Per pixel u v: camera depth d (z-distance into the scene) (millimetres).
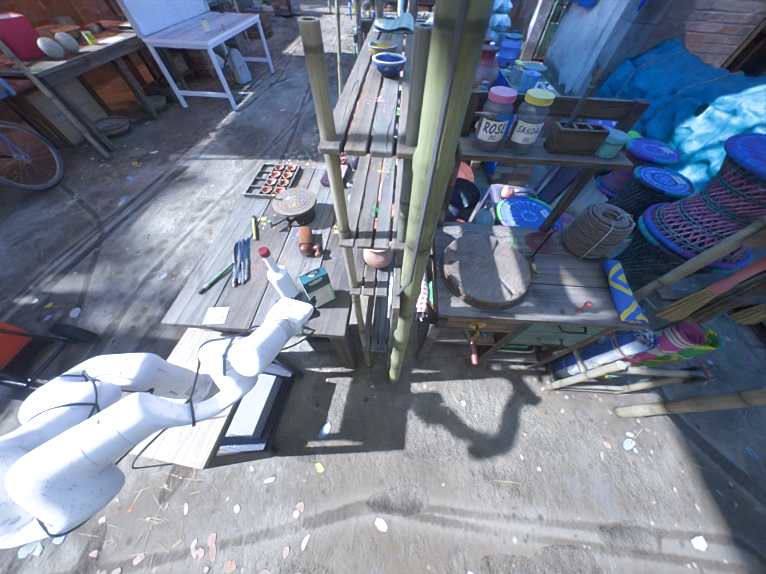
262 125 3341
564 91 3881
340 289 970
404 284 532
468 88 249
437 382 1507
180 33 3092
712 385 1542
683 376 1092
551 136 762
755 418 1442
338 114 424
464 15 188
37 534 373
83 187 2475
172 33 3082
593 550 1110
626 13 2832
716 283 784
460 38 200
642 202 1155
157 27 3116
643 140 1307
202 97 3812
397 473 1249
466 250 1024
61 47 2583
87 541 1075
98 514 1126
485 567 1069
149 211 2300
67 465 363
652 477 1269
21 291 1776
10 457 388
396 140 402
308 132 3266
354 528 1129
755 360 1647
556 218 1088
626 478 1263
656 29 2807
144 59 3622
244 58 4319
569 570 1072
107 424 397
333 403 1423
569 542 1122
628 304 908
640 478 1265
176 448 782
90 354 1537
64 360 1508
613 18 3027
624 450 1333
